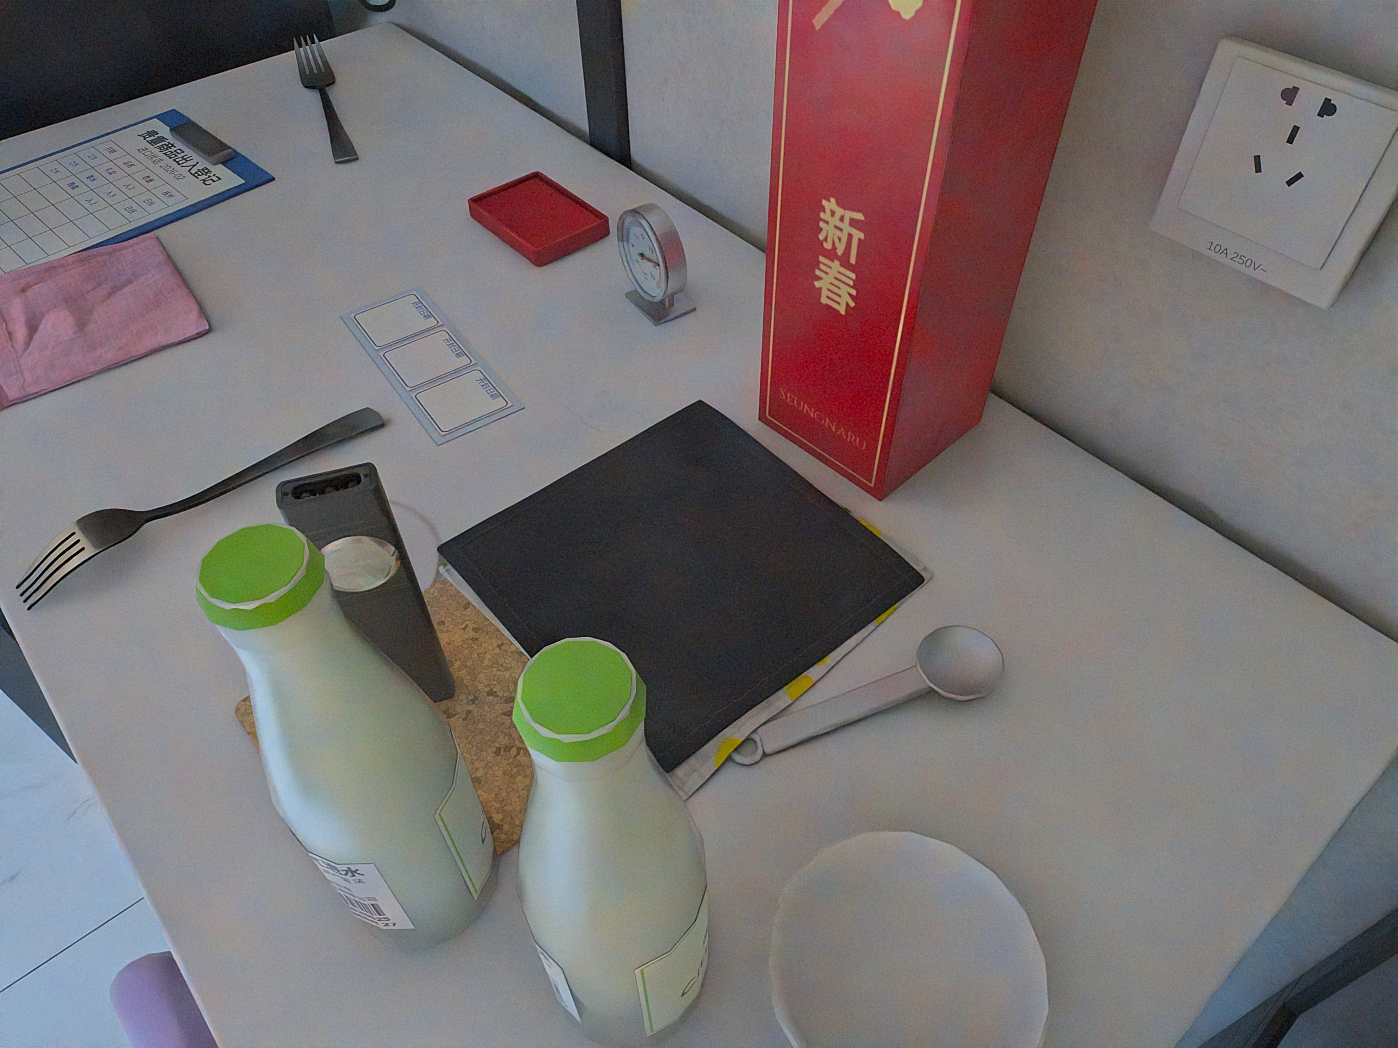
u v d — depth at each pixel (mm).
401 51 906
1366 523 467
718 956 375
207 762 430
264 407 583
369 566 366
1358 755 429
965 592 489
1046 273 535
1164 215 446
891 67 377
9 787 1401
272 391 593
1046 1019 331
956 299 458
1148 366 516
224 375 603
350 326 633
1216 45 412
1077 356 547
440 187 747
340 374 603
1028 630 474
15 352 612
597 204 730
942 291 443
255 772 427
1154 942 378
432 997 366
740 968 372
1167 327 496
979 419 568
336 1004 365
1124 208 481
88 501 534
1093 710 445
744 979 370
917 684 441
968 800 417
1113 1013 361
